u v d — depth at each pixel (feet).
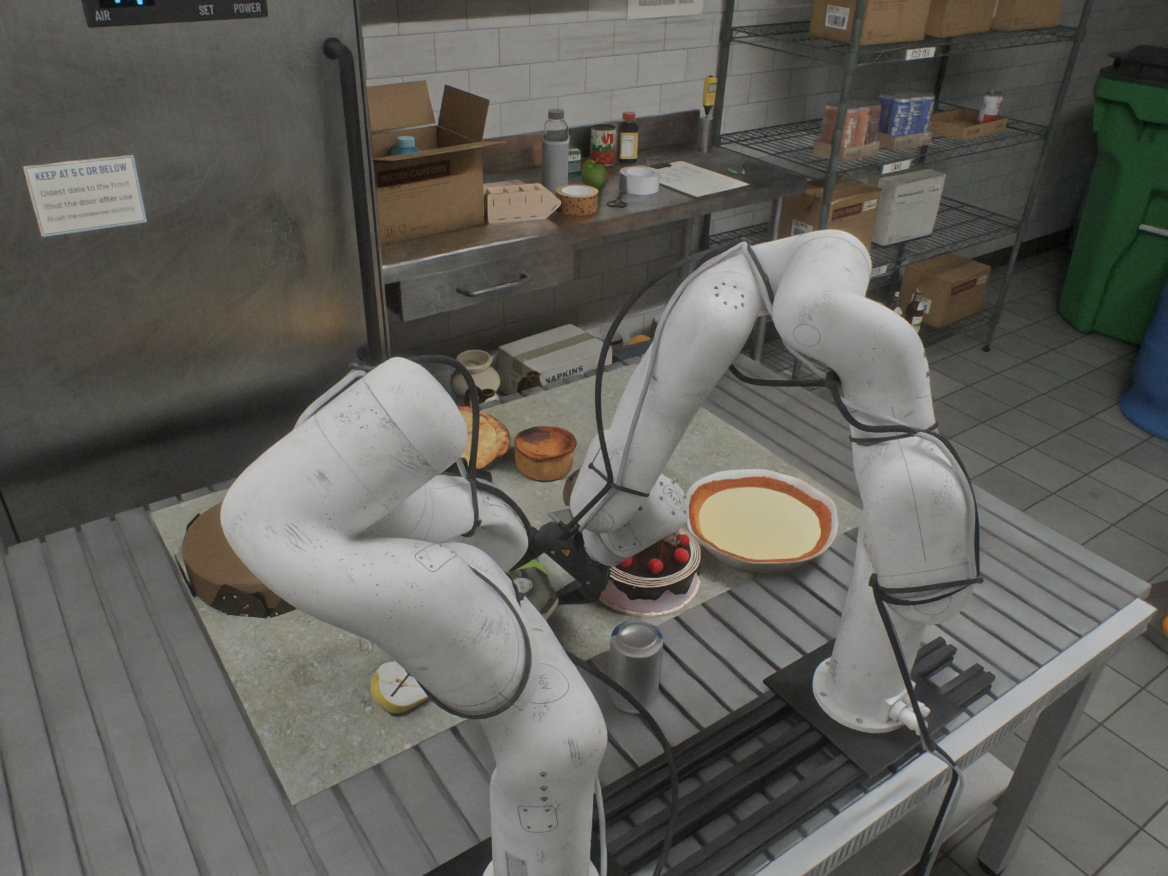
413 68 7.926
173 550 4.665
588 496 3.460
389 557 1.994
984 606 4.499
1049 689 4.062
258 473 1.961
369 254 5.362
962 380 11.857
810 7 10.270
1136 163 11.832
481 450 5.272
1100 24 13.833
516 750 2.401
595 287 10.314
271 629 4.213
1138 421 10.957
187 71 4.550
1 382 4.705
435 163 7.026
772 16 10.008
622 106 9.394
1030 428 10.873
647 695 3.788
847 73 8.503
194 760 3.596
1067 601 4.556
